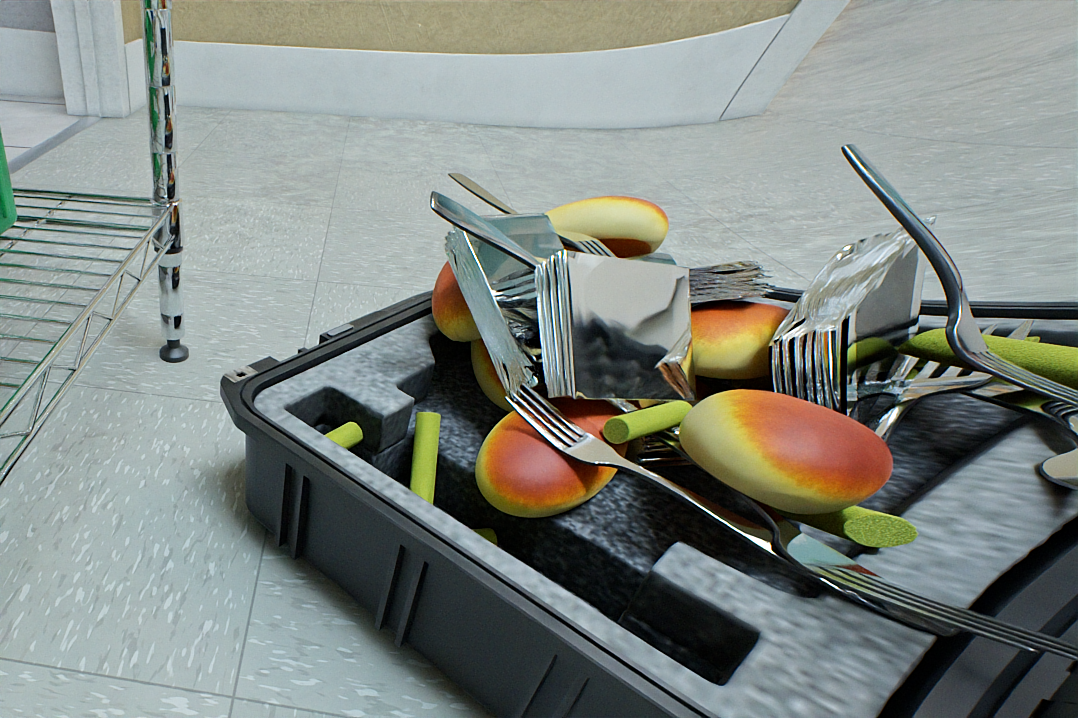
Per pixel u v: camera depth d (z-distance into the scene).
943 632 0.312
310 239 0.966
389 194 1.146
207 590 0.444
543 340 0.415
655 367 0.431
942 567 0.344
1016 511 0.377
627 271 0.423
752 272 0.509
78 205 1.060
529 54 1.524
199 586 0.447
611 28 1.490
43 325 0.736
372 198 1.126
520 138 1.504
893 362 0.494
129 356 0.688
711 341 0.467
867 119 1.387
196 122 1.549
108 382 0.647
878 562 0.344
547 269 0.411
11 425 0.587
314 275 0.864
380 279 0.859
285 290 0.826
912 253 0.472
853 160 0.472
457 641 0.364
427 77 1.573
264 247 0.937
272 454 0.429
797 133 1.395
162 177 0.568
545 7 1.480
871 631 0.311
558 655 0.298
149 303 0.787
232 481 0.534
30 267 0.465
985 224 0.939
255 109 1.680
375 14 1.527
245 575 0.455
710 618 0.321
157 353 0.694
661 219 0.500
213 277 0.851
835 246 0.941
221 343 0.715
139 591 0.442
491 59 1.532
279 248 0.936
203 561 0.464
